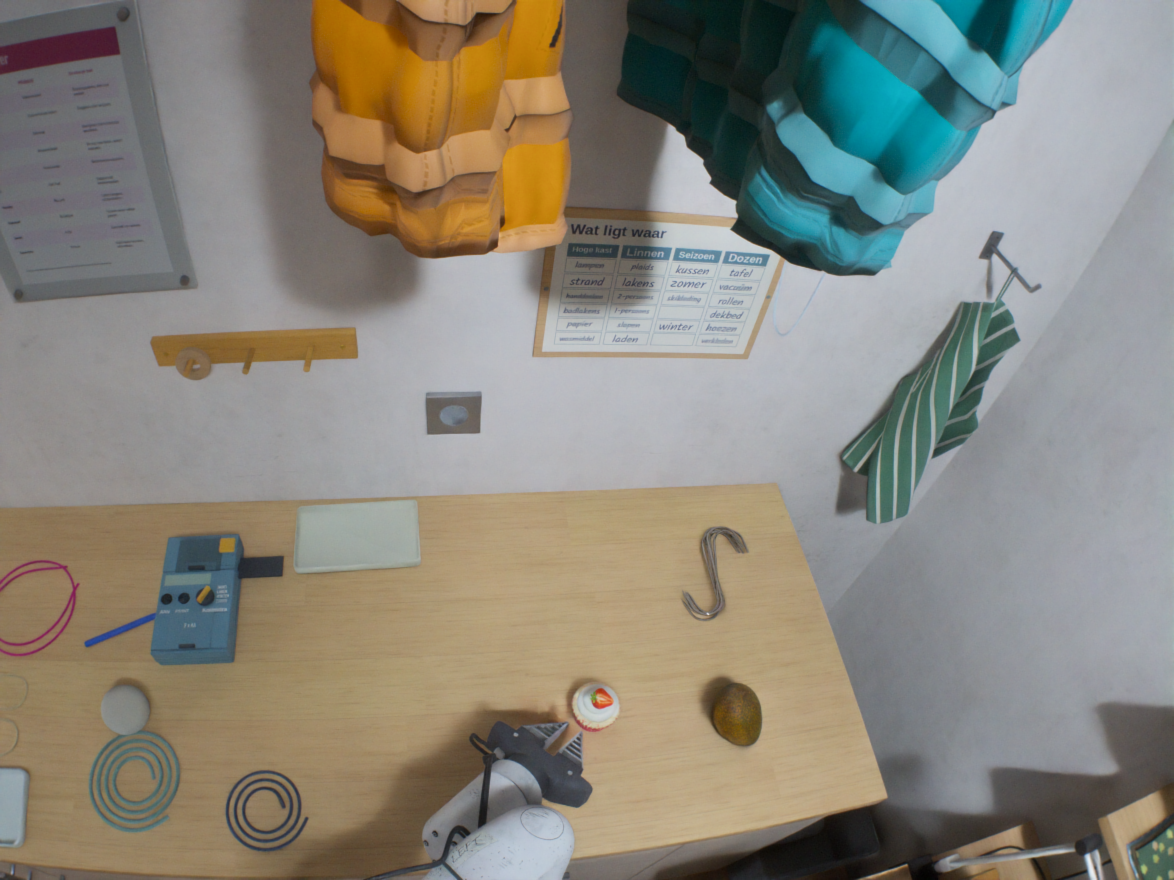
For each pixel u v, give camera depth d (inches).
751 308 36.84
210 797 31.62
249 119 24.97
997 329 36.58
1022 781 42.76
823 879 64.08
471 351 36.88
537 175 12.34
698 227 32.34
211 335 32.76
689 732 37.70
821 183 10.93
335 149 9.40
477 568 42.82
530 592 42.24
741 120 15.42
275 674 36.55
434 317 34.72
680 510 47.75
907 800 56.32
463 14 7.09
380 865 31.04
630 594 43.04
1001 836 40.30
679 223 32.06
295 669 36.94
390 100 8.61
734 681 40.03
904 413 42.37
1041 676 41.94
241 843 30.35
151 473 40.16
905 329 39.89
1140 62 26.01
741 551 45.63
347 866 30.74
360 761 34.28
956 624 51.36
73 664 34.51
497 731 31.85
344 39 8.00
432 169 9.31
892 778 58.86
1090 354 37.60
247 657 36.89
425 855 31.71
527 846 22.93
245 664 36.61
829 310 37.97
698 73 16.96
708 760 36.74
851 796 36.02
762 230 12.86
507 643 39.89
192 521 41.93
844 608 68.33
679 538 46.23
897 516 46.51
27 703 32.42
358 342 35.16
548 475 46.16
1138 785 32.66
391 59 8.08
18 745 30.82
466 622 40.39
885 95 9.37
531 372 38.72
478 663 38.85
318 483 43.39
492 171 9.88
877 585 62.59
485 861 21.96
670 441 45.20
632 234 32.21
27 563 37.69
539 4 9.65
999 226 34.23
